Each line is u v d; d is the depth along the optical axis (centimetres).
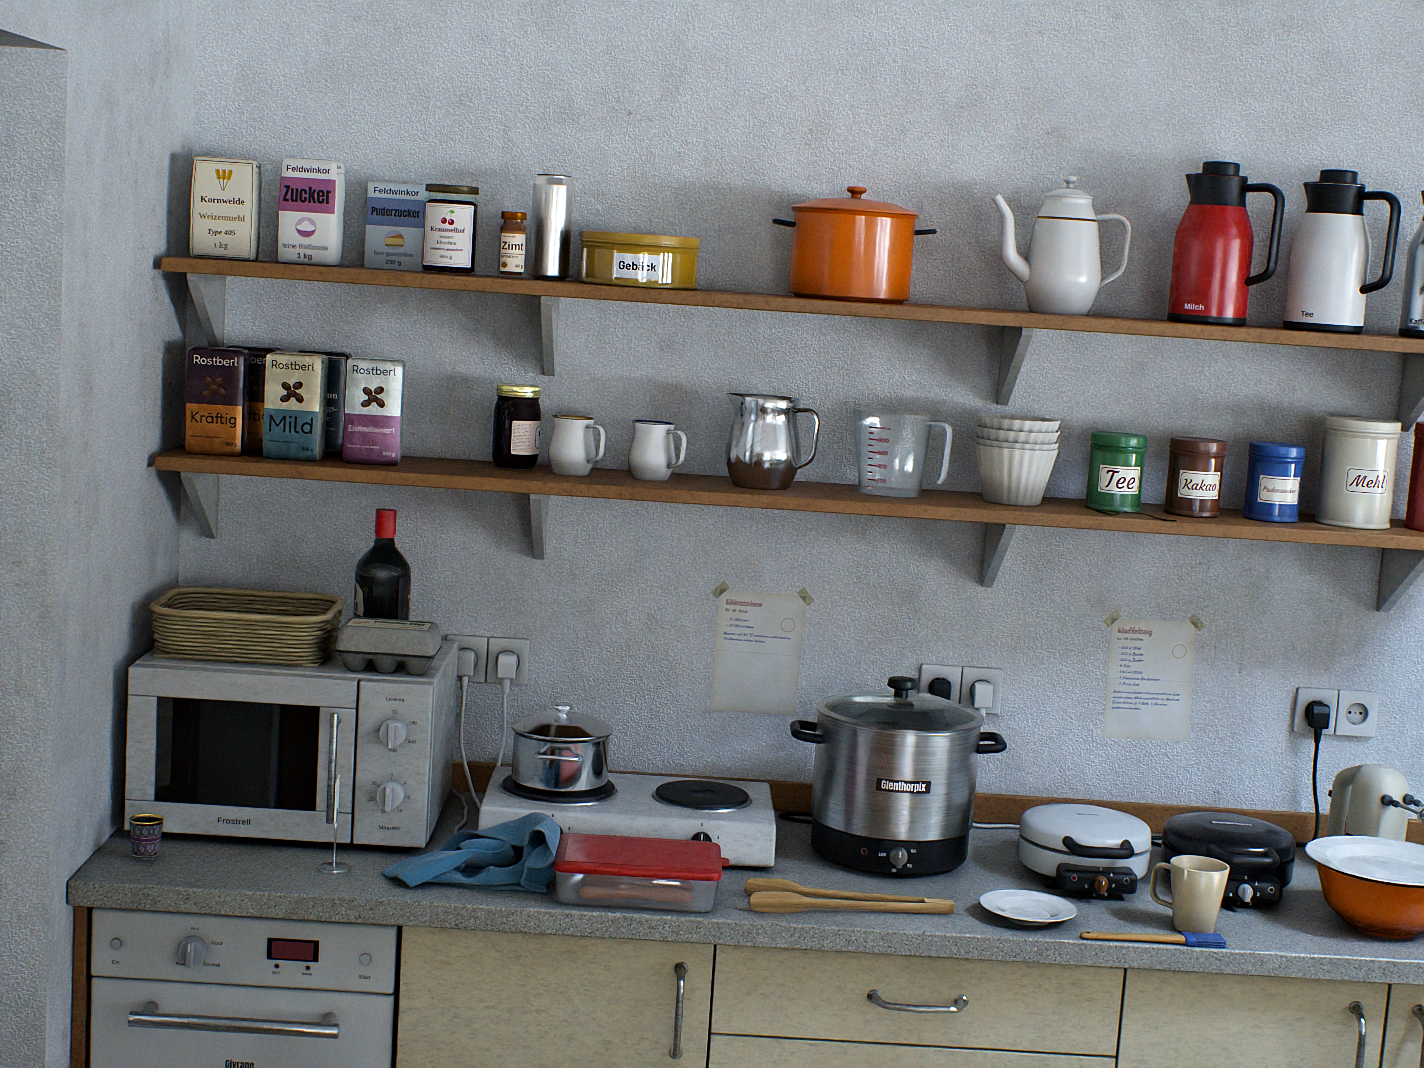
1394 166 342.7
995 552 338.1
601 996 300.3
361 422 328.9
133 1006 300.4
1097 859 317.5
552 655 352.5
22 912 285.4
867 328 345.5
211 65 338.4
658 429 332.0
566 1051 301.4
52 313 274.2
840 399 347.0
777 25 338.5
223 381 327.5
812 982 300.3
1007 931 298.2
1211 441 333.6
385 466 329.5
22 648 280.4
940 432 348.0
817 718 328.7
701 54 339.0
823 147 341.3
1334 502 333.1
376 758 312.9
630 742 354.7
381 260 335.9
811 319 345.2
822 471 348.7
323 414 331.0
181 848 311.5
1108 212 343.3
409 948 299.0
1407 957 298.1
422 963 299.3
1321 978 297.2
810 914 300.1
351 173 341.0
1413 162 342.7
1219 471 332.9
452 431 347.1
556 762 322.4
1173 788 356.9
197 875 299.2
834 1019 301.1
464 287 319.8
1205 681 354.4
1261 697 354.9
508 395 334.7
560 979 299.9
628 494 324.5
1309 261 327.9
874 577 351.3
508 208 342.1
